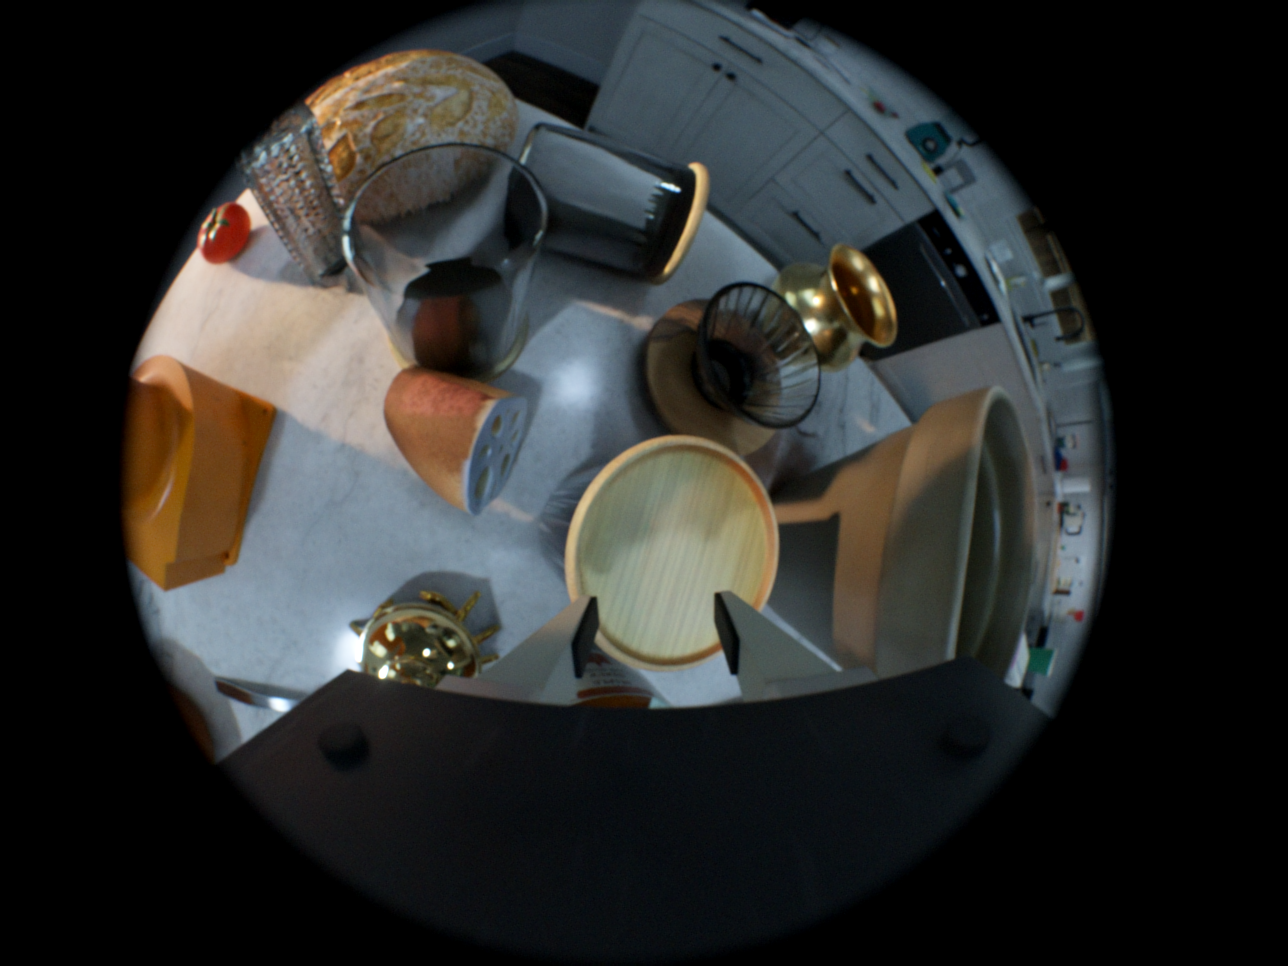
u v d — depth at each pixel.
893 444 0.197
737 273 0.345
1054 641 1.221
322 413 0.214
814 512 0.241
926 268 1.030
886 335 0.271
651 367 0.268
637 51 0.775
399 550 0.231
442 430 0.182
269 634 0.187
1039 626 1.140
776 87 0.730
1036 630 1.148
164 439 0.106
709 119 0.975
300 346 0.207
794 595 0.249
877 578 0.163
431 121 0.167
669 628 0.156
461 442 0.181
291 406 0.205
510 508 0.260
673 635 0.157
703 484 0.165
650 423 0.300
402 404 0.189
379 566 0.225
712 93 0.857
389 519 0.229
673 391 0.274
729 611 0.097
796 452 0.355
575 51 1.146
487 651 0.247
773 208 1.233
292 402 0.205
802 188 1.076
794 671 0.062
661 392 0.270
